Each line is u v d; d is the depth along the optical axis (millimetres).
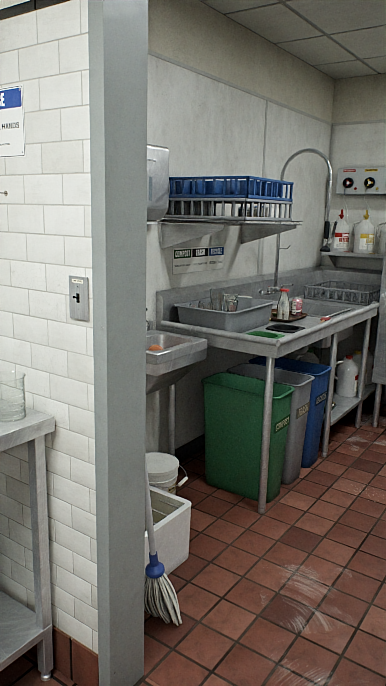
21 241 1532
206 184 2732
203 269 3206
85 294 1410
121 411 1487
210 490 2987
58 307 1490
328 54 3694
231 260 3457
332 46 3519
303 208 4218
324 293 4374
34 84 1397
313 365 3335
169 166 2812
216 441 2953
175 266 2978
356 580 2276
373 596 2184
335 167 4462
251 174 3499
